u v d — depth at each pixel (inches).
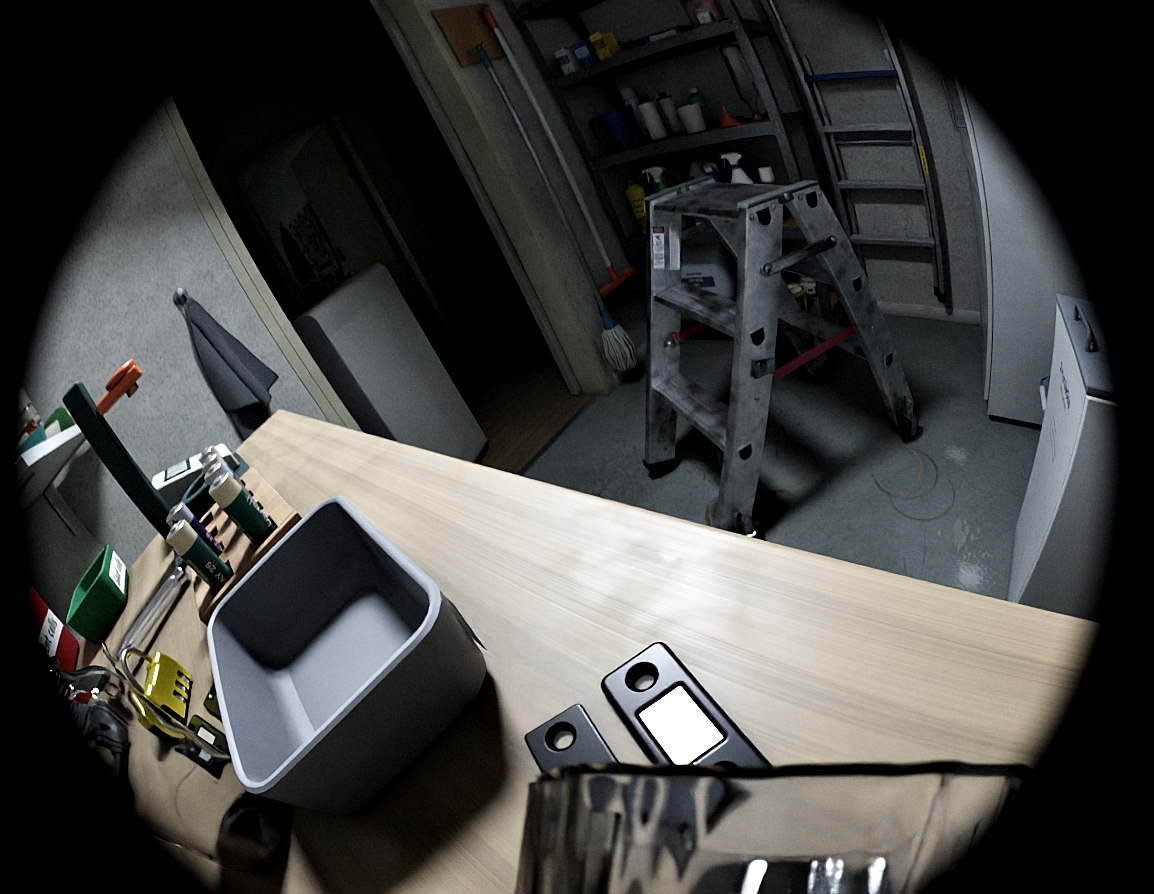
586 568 5.66
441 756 4.38
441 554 6.90
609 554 5.68
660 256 46.12
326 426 13.65
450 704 4.35
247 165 140.09
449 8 42.83
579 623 5.10
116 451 9.80
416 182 116.82
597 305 73.82
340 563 6.81
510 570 6.12
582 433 73.61
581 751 3.85
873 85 40.68
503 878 3.15
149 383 33.55
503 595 5.84
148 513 10.81
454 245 128.02
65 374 26.18
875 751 2.84
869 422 51.48
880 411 51.89
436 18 42.43
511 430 82.75
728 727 3.48
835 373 60.56
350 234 135.42
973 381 47.61
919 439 46.07
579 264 69.74
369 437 11.38
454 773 4.18
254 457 15.24
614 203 72.56
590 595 5.33
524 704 4.57
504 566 6.21
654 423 55.62
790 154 46.57
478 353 118.54
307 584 6.51
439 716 4.29
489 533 6.83
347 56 93.81
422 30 43.28
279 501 8.72
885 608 3.71
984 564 32.29
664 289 48.02
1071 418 16.73
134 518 33.95
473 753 4.30
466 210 115.41
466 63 47.80
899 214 52.91
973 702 2.63
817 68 44.04
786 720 3.43
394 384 62.95
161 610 9.14
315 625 6.47
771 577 4.55
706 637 4.38
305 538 6.44
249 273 38.73
